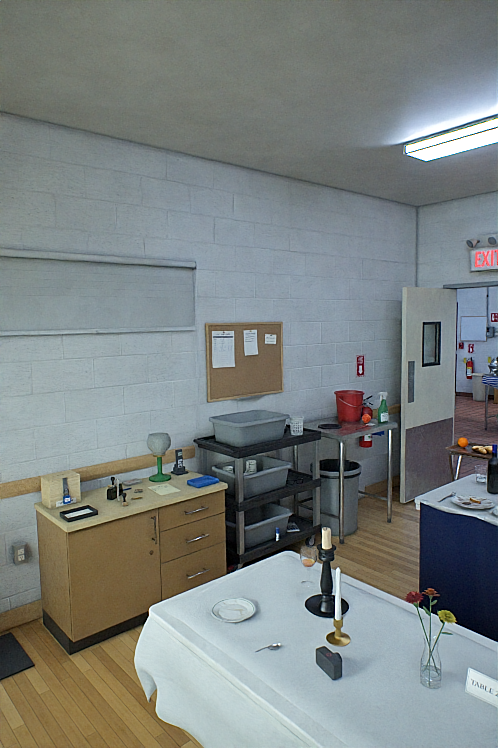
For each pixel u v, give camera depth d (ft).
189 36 7.280
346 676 5.195
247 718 5.035
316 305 15.590
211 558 11.209
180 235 12.398
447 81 8.814
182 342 12.628
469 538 9.447
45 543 10.027
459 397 39.453
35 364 10.426
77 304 10.839
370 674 5.218
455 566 9.657
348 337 16.645
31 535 10.593
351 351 16.787
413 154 11.904
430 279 18.471
